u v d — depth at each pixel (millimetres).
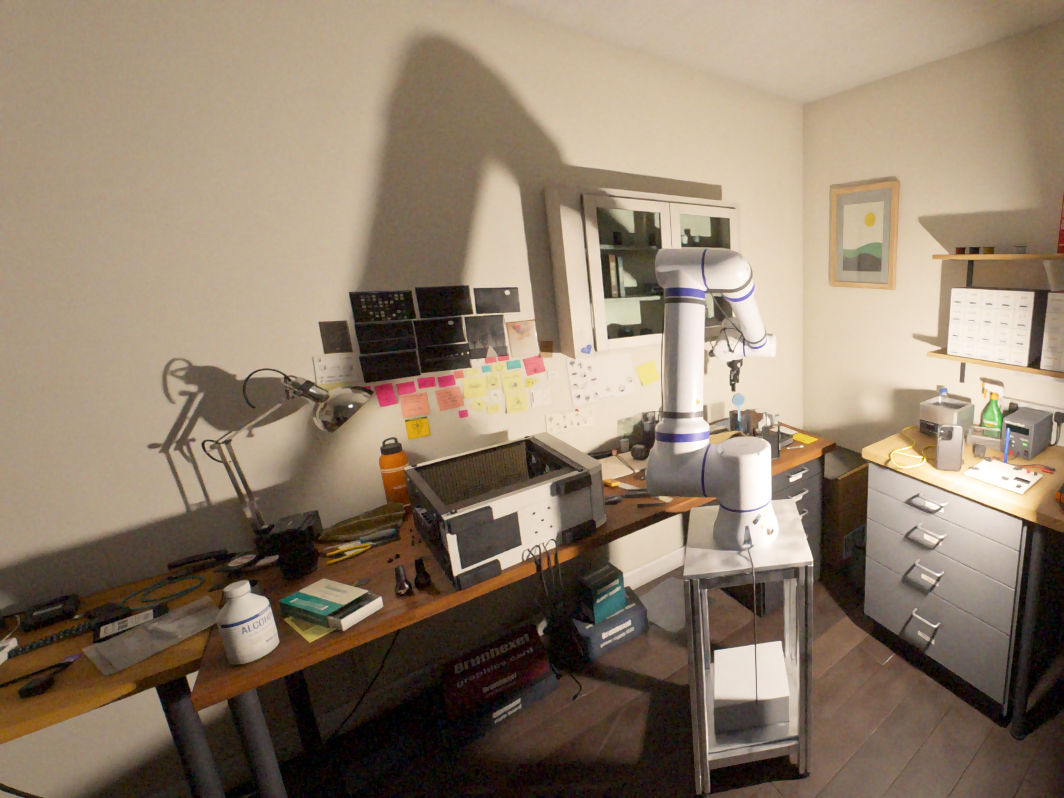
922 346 2290
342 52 1374
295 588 1216
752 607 2161
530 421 1877
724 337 1897
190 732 1035
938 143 2082
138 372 1208
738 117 2340
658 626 2071
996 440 1839
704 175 2256
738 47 1920
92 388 1164
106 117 1123
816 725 1633
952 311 1954
